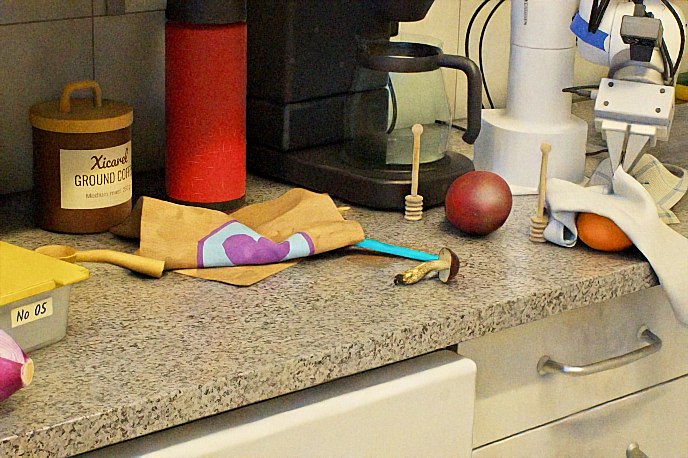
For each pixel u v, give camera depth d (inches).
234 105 68.39
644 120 68.00
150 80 75.01
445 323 57.66
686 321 66.46
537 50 73.38
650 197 65.89
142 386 50.57
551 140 73.75
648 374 69.38
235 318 56.88
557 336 64.58
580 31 70.23
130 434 49.46
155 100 75.48
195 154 68.43
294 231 64.97
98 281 60.34
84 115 65.21
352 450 56.15
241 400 52.13
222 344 54.36
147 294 59.08
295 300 58.94
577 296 62.27
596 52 70.48
